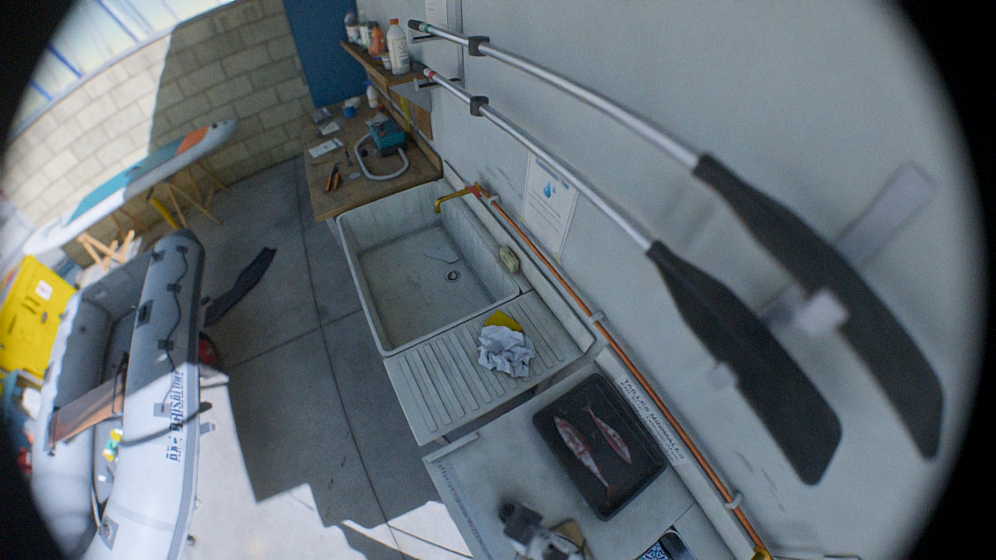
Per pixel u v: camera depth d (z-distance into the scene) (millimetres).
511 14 573
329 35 1814
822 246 234
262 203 2771
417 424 815
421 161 1586
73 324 1037
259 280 2167
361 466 1437
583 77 506
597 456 719
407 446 1516
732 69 276
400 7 1083
